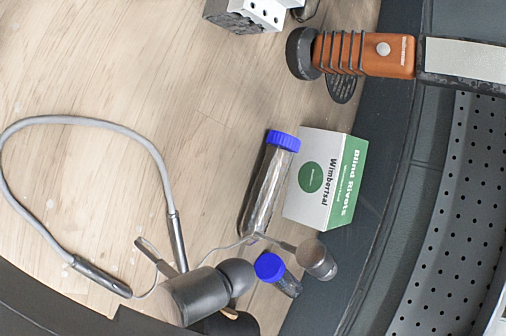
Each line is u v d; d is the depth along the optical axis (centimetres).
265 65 28.2
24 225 14.6
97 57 16.4
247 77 26.8
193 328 23.2
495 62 17.1
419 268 33.0
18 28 11.7
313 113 36.3
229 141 27.0
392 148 40.5
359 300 39.1
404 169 40.5
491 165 30.0
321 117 37.9
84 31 15.2
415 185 38.8
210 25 22.4
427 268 32.4
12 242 14.0
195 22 21.3
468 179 31.8
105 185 19.0
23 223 14.6
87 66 16.1
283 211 35.5
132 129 19.7
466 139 33.1
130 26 17.5
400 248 37.7
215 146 25.9
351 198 35.8
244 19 20.3
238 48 25.2
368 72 26.3
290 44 29.2
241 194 29.7
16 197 14.0
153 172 21.8
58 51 14.3
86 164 17.6
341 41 26.9
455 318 27.6
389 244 38.9
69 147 16.4
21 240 14.5
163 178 22.0
